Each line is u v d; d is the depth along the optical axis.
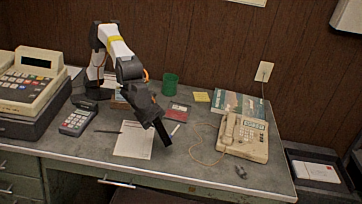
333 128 1.680
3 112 1.060
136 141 1.178
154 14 1.423
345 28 1.280
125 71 0.883
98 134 1.179
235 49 1.479
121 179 1.122
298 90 1.570
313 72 1.504
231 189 1.069
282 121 1.690
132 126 1.250
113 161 1.073
